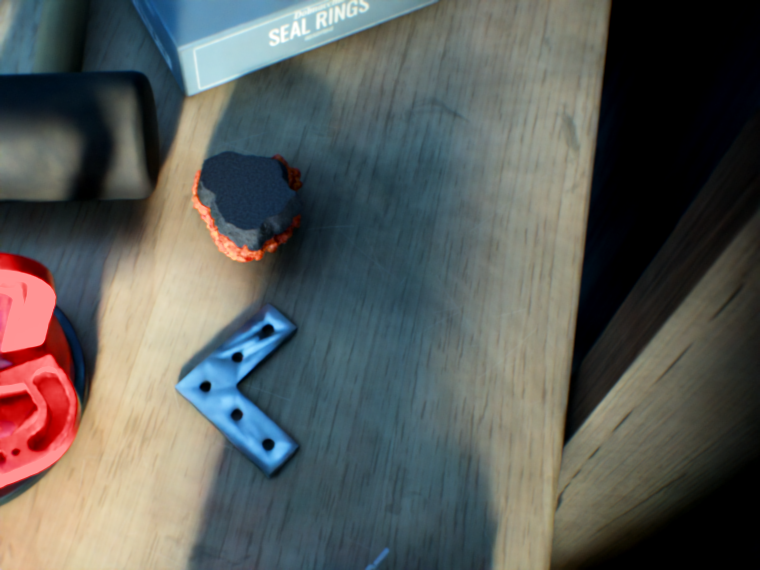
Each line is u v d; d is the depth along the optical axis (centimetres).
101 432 39.0
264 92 47.2
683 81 66.3
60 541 36.9
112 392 39.8
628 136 81.0
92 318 41.5
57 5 45.0
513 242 43.1
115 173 40.3
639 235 69.7
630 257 71.1
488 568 36.3
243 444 38.3
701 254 27.0
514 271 42.4
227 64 46.3
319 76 47.7
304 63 48.1
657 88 74.3
